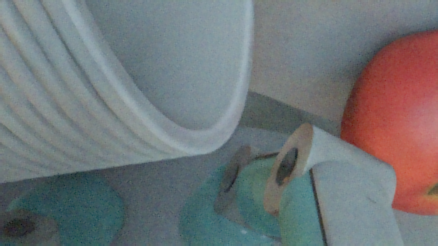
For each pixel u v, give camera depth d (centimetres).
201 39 19.8
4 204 49.9
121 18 20.5
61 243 25.5
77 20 11.6
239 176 23.5
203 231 25.4
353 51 31.7
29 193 26.0
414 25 30.6
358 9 29.6
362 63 32.4
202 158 56.7
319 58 32.0
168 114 18.0
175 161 55.8
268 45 31.1
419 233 92.0
